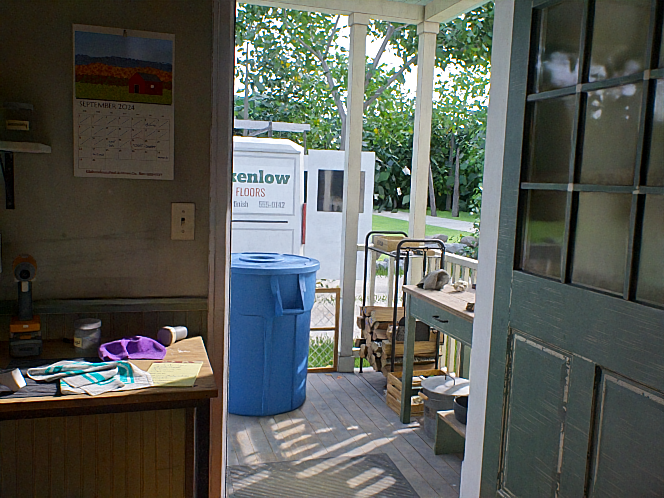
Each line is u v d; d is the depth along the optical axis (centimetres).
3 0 167.9
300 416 348.6
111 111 178.4
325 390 393.3
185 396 140.5
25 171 174.6
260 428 329.7
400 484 273.4
